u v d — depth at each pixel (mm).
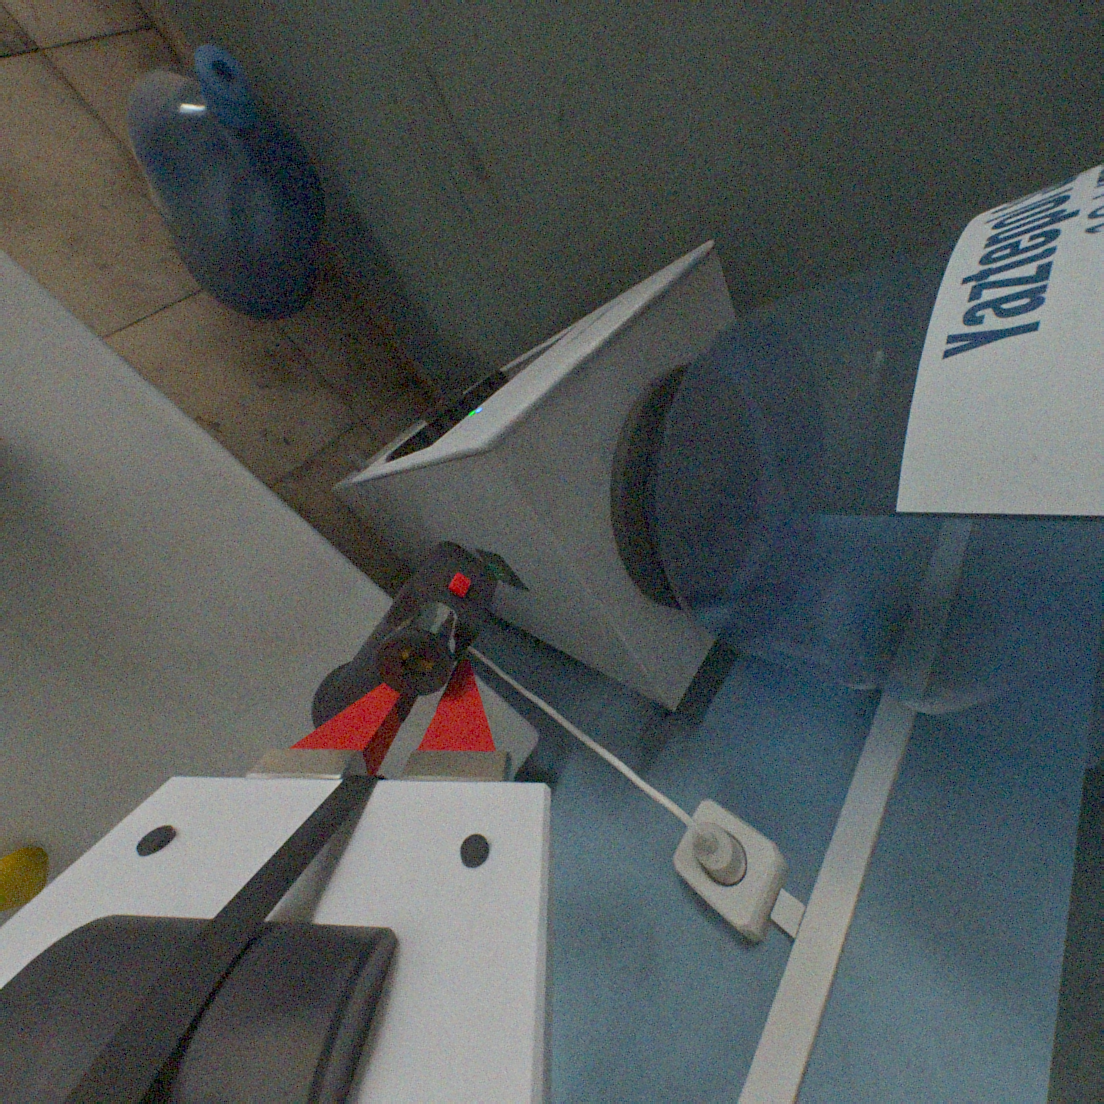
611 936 356
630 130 400
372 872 75
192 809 90
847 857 300
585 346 274
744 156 360
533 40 398
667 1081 279
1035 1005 227
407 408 1124
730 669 481
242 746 273
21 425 200
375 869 75
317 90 620
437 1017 56
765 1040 260
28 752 214
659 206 432
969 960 249
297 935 59
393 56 503
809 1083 248
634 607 326
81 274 740
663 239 453
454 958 62
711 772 409
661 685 362
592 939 362
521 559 343
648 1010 310
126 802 240
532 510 251
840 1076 244
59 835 225
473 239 632
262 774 108
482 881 72
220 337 867
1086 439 108
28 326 198
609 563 301
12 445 199
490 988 58
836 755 362
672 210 426
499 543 351
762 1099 245
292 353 948
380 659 133
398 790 92
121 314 776
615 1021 315
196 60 478
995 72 255
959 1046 230
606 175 443
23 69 677
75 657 221
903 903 279
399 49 491
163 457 233
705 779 408
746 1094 249
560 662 658
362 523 1086
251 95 513
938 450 132
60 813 224
